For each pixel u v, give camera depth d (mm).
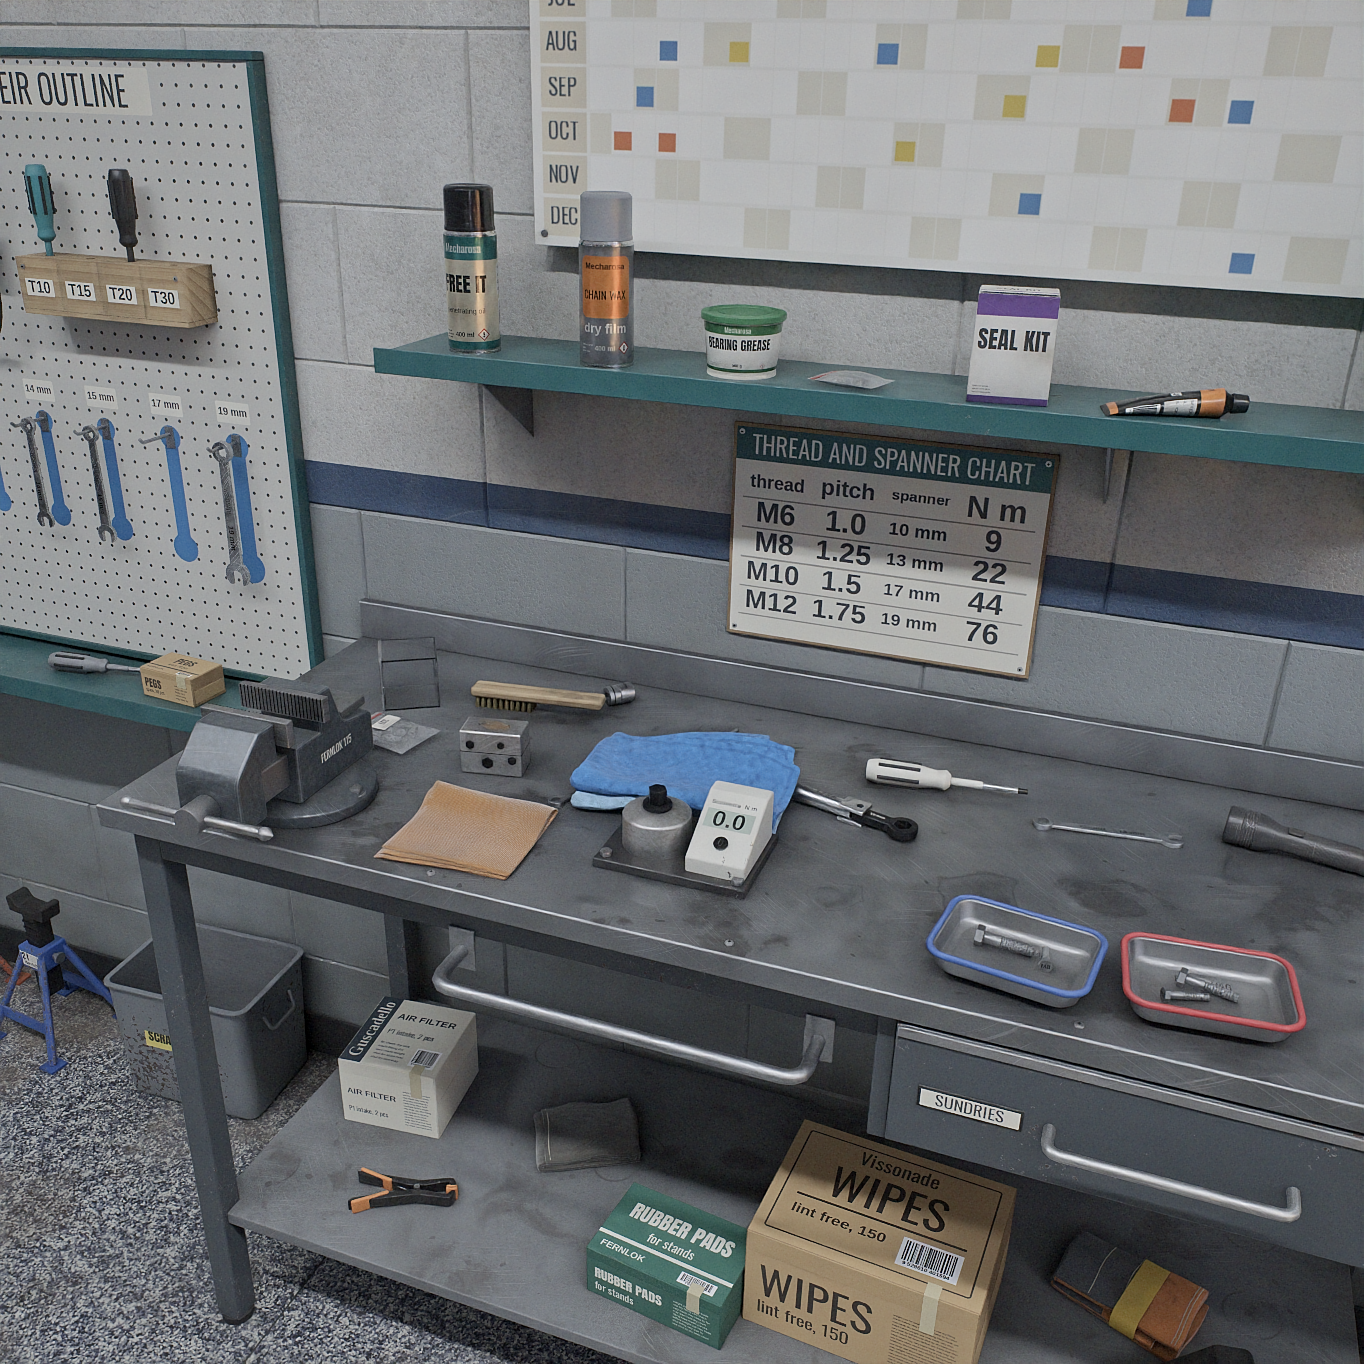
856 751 1754
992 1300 1704
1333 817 1619
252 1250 2098
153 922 1678
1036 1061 1255
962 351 1609
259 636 2152
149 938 2430
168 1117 2361
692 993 2154
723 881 1439
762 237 1600
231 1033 2266
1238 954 1297
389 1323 1980
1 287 2060
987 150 1475
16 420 2155
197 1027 1749
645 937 1366
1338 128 1352
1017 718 1745
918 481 1683
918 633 1764
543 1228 1872
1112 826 1588
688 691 1907
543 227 1693
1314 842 1506
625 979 2193
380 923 2344
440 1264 1812
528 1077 2156
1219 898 1450
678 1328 1718
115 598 2232
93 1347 1932
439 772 1677
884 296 1616
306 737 1534
